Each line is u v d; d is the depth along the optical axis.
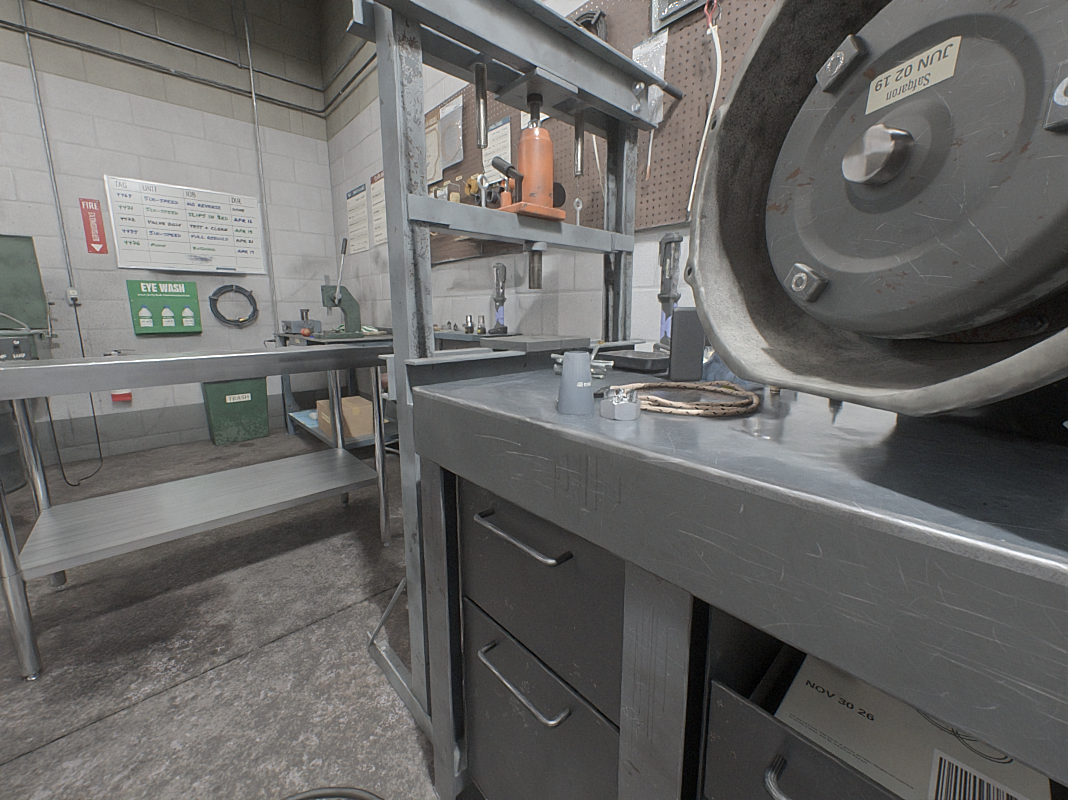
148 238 3.140
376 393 1.788
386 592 1.602
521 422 0.562
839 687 0.509
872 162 0.367
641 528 0.438
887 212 0.385
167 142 3.158
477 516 0.671
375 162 3.207
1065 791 0.459
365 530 2.055
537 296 2.072
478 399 0.673
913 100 0.367
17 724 1.102
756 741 0.411
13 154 2.696
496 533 0.627
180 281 3.290
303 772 0.981
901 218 0.373
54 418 2.947
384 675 1.238
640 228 1.582
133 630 1.421
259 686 1.205
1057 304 0.361
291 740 1.053
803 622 0.333
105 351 3.072
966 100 0.331
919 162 0.353
